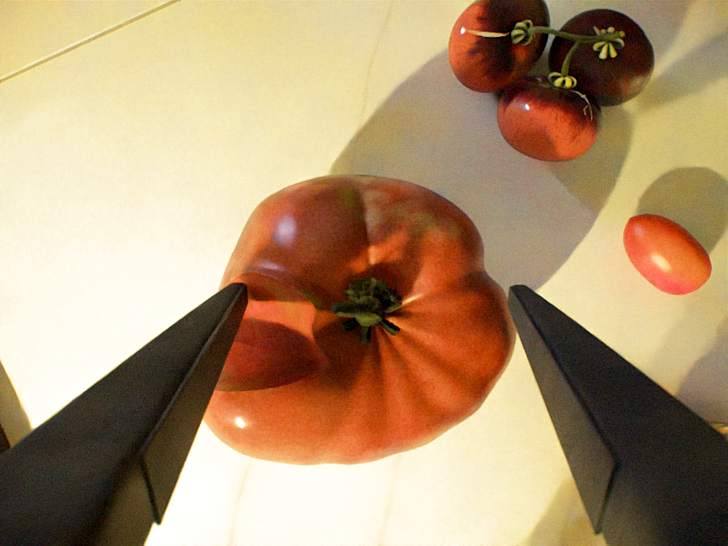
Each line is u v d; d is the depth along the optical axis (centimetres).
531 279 24.5
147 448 9.9
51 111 25.6
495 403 23.5
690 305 24.3
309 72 26.0
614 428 10.2
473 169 25.3
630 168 25.3
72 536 8.0
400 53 26.2
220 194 25.0
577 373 12.1
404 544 22.6
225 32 26.4
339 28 26.4
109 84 25.9
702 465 9.2
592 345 13.3
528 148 22.4
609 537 9.8
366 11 26.6
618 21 23.0
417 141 25.5
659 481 8.9
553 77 22.9
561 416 12.2
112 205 24.9
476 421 23.4
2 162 25.2
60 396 23.5
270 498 22.8
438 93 25.9
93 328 24.0
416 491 22.9
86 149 25.3
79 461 9.4
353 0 26.7
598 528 10.2
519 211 25.0
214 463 23.1
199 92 25.8
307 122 25.6
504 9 22.6
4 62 26.0
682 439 9.9
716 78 26.1
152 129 25.5
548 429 23.4
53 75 25.9
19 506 8.4
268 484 22.9
